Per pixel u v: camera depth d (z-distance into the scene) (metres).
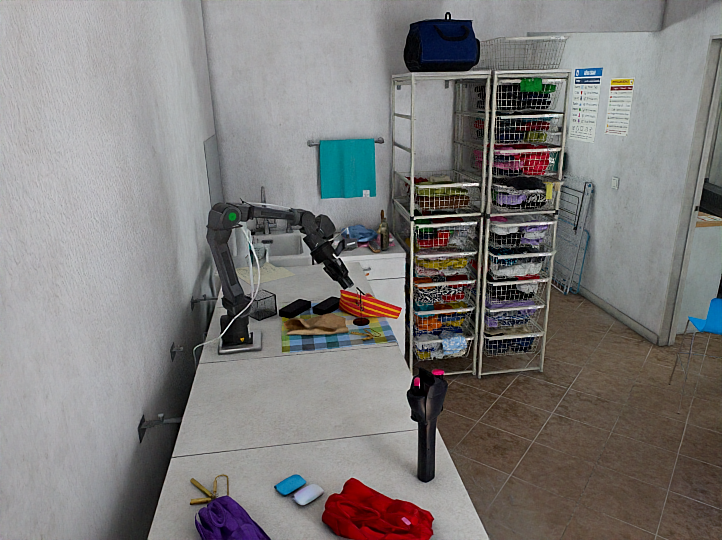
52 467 0.876
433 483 1.077
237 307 1.609
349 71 3.352
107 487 1.112
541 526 2.284
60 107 1.010
